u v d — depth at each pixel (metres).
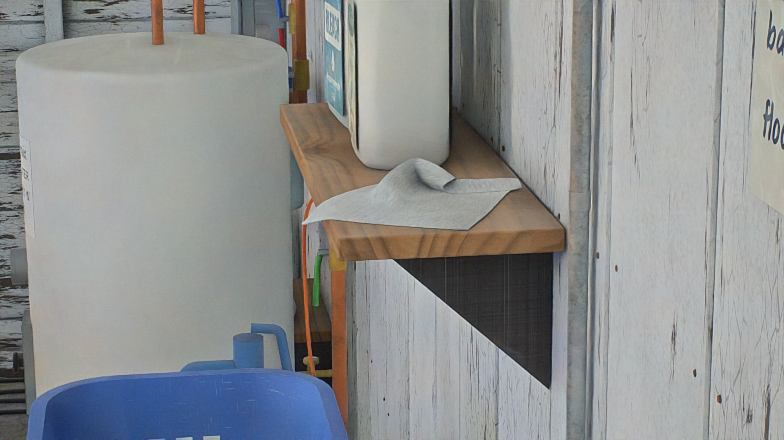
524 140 1.950
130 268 3.280
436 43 1.975
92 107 3.219
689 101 1.358
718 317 1.311
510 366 2.077
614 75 1.569
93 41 3.425
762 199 1.185
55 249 3.334
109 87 3.202
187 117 3.227
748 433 1.255
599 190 1.634
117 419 2.292
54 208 3.313
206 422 2.308
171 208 3.258
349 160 2.053
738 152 1.253
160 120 3.216
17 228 5.610
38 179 3.333
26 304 5.672
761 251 1.214
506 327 1.840
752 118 1.221
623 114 1.545
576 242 1.650
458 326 2.413
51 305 3.374
